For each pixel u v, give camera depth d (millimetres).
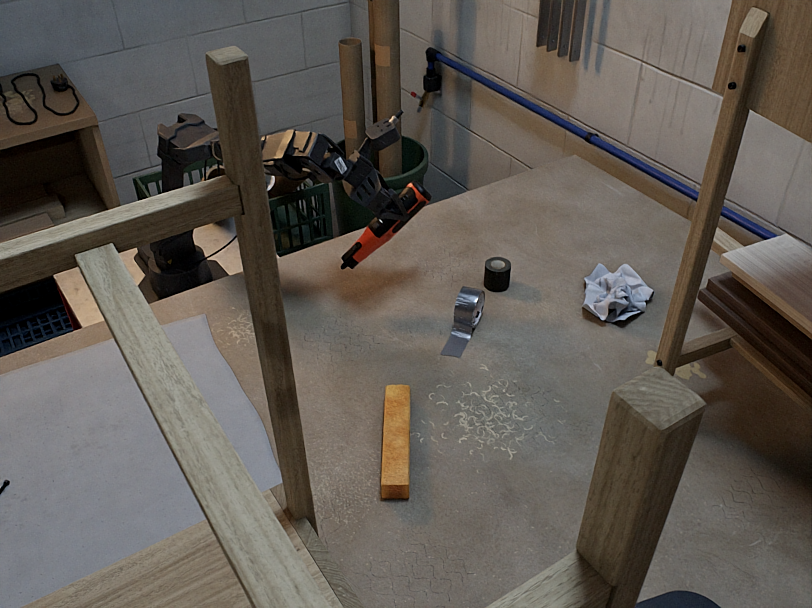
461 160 2620
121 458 1140
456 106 2528
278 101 2958
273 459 1136
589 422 1191
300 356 1319
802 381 1062
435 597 961
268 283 641
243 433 1176
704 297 1214
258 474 1114
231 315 1409
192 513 1061
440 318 1395
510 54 2195
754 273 1125
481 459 1136
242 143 557
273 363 694
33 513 1062
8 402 1233
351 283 1481
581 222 1643
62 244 522
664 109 1784
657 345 1330
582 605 306
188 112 2778
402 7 2592
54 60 2425
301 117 3054
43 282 2730
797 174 1544
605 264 1521
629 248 1564
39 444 1162
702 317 1388
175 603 765
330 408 1222
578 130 2019
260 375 1283
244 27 2720
